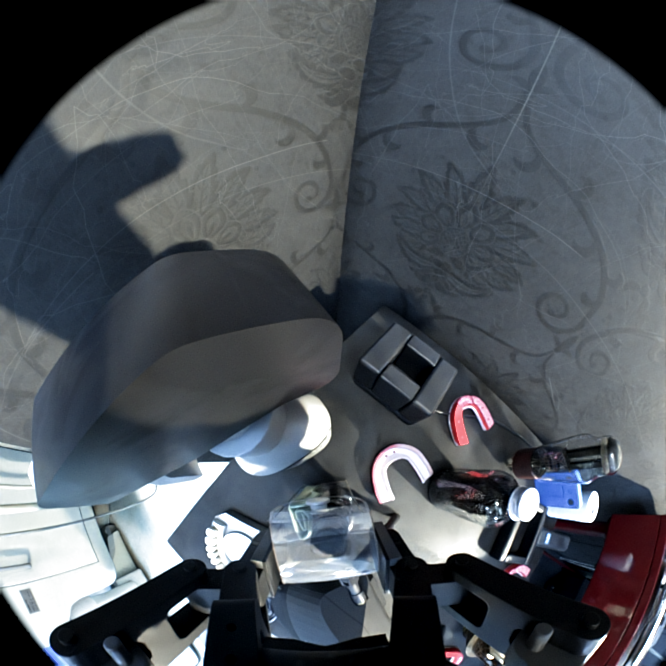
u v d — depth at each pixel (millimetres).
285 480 175
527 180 65
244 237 126
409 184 126
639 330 61
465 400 216
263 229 135
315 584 97
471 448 209
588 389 135
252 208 110
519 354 190
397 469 192
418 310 257
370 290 286
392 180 131
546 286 117
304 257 208
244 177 82
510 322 172
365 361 169
